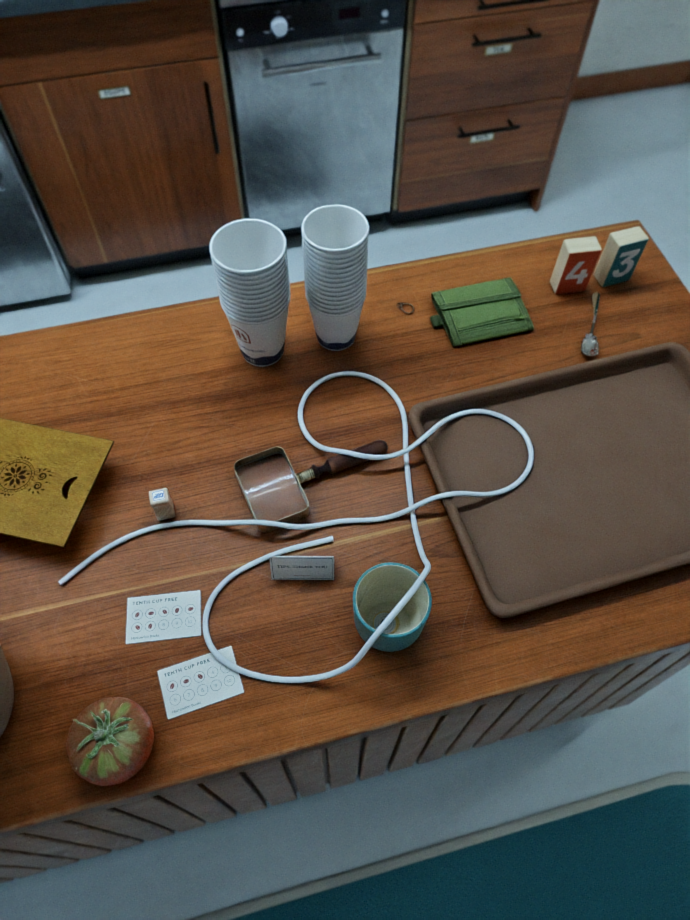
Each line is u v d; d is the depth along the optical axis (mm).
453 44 1962
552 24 1988
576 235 1174
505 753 1621
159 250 2287
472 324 1053
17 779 740
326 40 1872
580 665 807
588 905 1466
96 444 906
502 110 2179
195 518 899
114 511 903
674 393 1003
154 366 1024
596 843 1525
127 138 1947
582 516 902
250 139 2053
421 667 804
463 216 2557
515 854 1513
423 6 1855
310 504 910
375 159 2219
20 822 720
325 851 1516
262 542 882
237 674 797
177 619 829
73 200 2061
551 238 1169
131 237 2218
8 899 1466
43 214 2115
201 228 2258
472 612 838
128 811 1067
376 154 2205
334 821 1546
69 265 2271
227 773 763
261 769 1059
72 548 876
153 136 1962
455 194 2408
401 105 2100
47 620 828
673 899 1473
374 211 2390
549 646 818
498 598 844
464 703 786
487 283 1088
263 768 1056
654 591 854
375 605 835
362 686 793
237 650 812
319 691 789
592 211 2577
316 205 2308
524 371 1025
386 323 1070
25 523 848
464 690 791
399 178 2311
